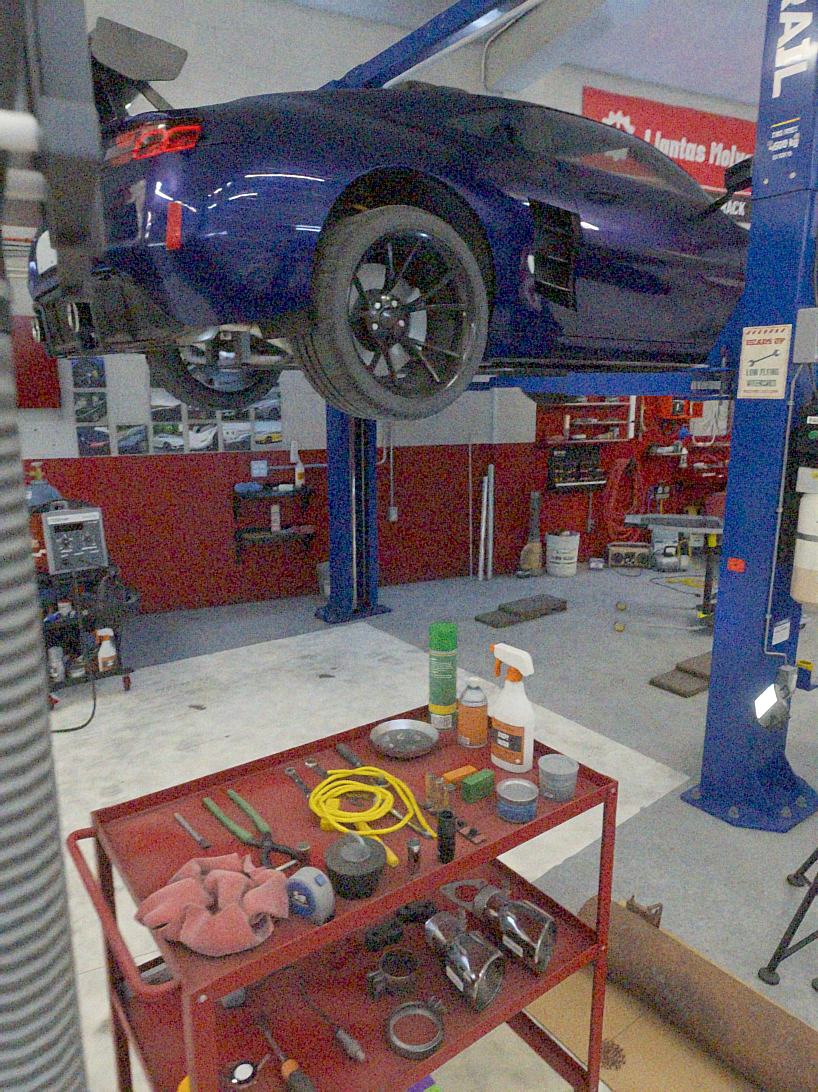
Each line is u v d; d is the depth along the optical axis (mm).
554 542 6408
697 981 1829
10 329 484
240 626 5100
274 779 1469
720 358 2796
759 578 2692
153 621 5210
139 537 5243
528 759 1493
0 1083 556
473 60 5614
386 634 4934
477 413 6202
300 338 2321
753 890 2415
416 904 1582
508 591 5982
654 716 3699
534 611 5257
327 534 5840
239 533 5509
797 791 2947
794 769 3184
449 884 1679
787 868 2526
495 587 6103
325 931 1031
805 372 2585
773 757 2944
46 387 4653
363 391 2296
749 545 2707
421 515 6161
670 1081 1743
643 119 6332
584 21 4634
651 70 6068
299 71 5107
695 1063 1789
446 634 1626
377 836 1282
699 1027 1778
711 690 2908
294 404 5532
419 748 1572
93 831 1266
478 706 1579
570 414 6580
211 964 997
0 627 493
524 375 4569
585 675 4228
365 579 5461
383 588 6072
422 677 4199
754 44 5610
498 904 1504
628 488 7044
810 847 2642
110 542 5167
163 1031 1297
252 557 5618
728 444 7295
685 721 3643
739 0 4975
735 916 2296
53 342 2740
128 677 3999
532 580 6326
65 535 3635
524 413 6327
